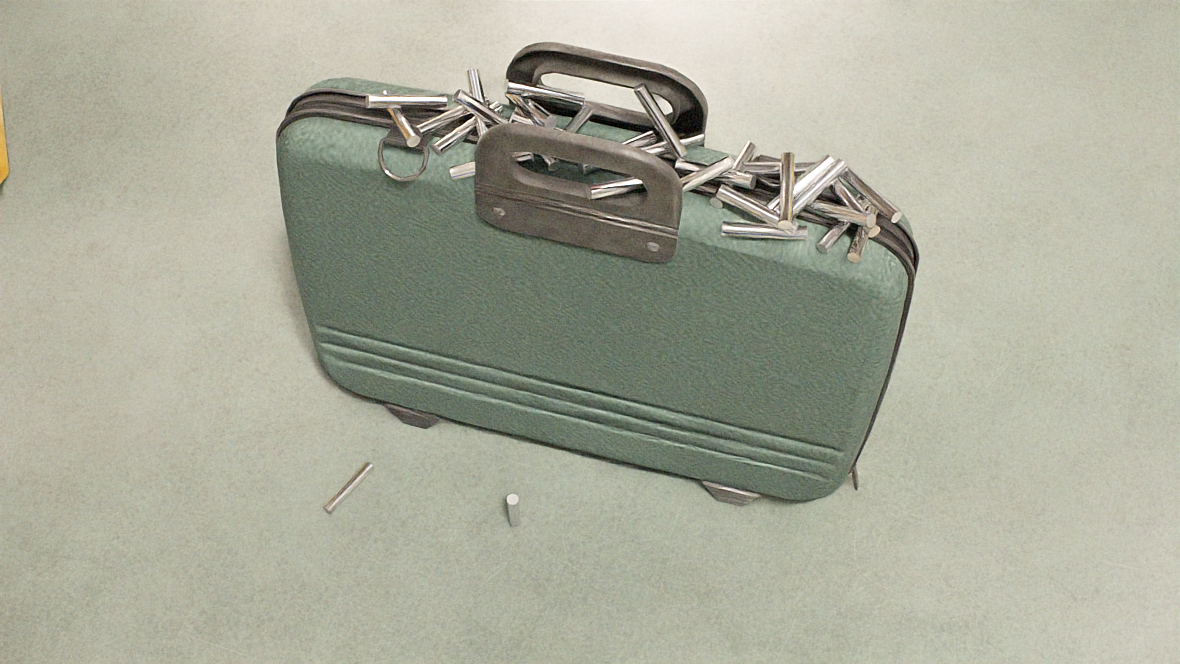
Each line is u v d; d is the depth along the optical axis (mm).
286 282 1365
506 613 1203
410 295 1139
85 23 1531
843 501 1258
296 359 1323
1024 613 1205
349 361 1246
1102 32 1544
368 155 1027
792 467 1199
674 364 1121
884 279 992
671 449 1217
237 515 1244
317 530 1238
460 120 1026
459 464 1272
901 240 1005
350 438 1284
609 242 1021
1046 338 1344
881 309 1009
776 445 1173
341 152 1030
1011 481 1268
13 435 1278
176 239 1389
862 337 1037
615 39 1523
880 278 991
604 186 982
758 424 1156
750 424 1159
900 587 1217
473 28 1528
